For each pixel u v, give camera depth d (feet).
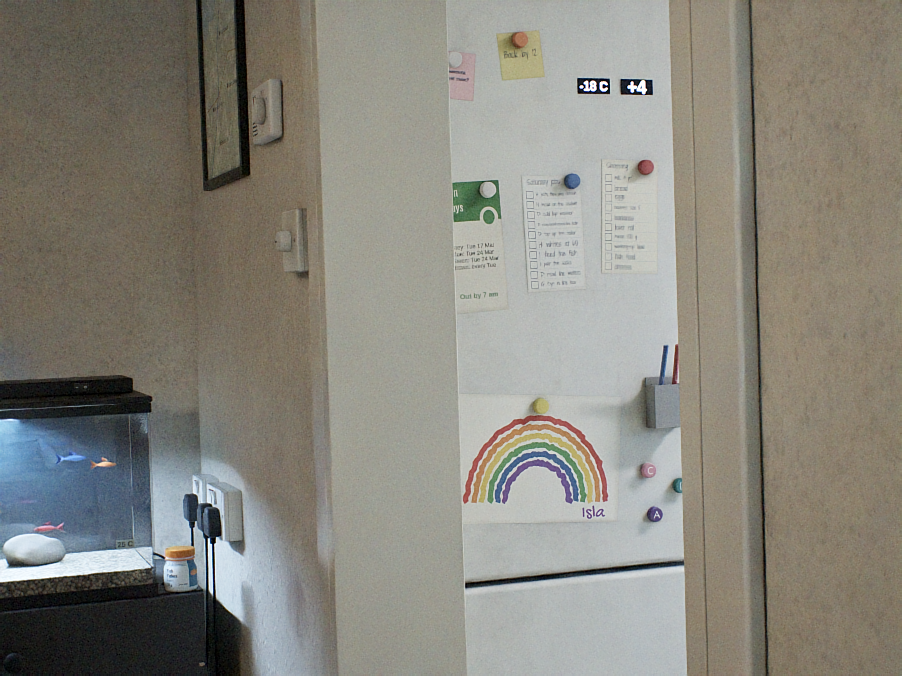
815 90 2.907
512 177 7.756
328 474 6.272
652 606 8.088
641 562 8.068
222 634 8.906
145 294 9.215
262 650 7.868
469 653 7.712
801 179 2.965
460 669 6.449
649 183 8.039
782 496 3.075
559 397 7.870
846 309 2.839
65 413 7.886
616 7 7.955
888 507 2.740
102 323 9.126
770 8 3.046
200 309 9.167
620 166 7.976
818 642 2.972
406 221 6.330
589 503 7.942
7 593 7.819
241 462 8.188
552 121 7.832
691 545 3.343
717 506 3.228
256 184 7.570
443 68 6.378
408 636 6.362
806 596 3.006
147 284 9.219
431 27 6.356
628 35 7.983
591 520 7.947
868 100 2.749
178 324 9.291
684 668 8.164
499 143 7.727
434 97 6.366
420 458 6.369
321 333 6.289
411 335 6.345
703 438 3.273
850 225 2.817
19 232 8.944
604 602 7.984
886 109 2.700
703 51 3.208
